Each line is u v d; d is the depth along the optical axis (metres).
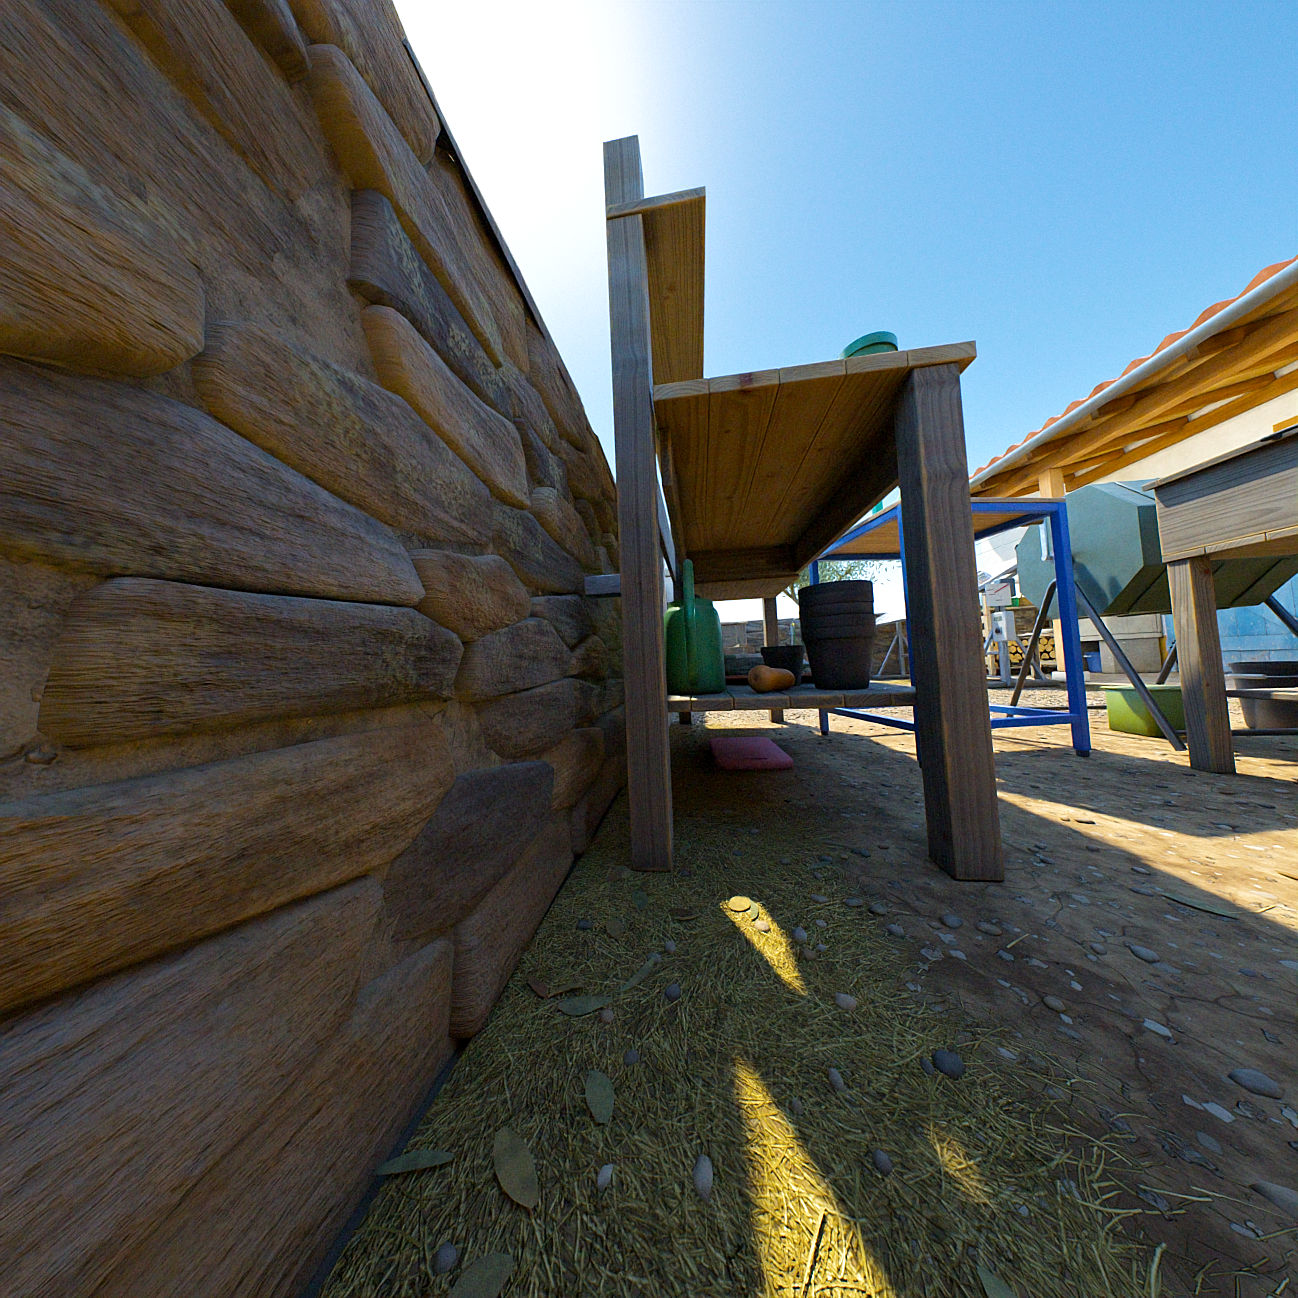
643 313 0.689
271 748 0.221
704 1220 0.239
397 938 0.301
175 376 0.188
